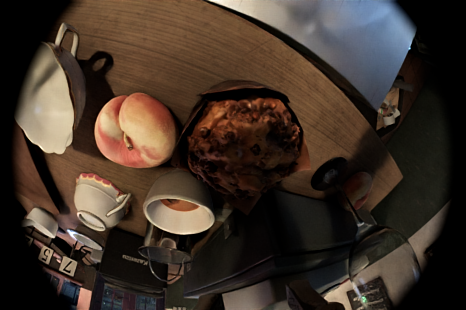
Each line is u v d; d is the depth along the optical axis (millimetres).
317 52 179
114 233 247
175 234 177
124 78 113
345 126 171
